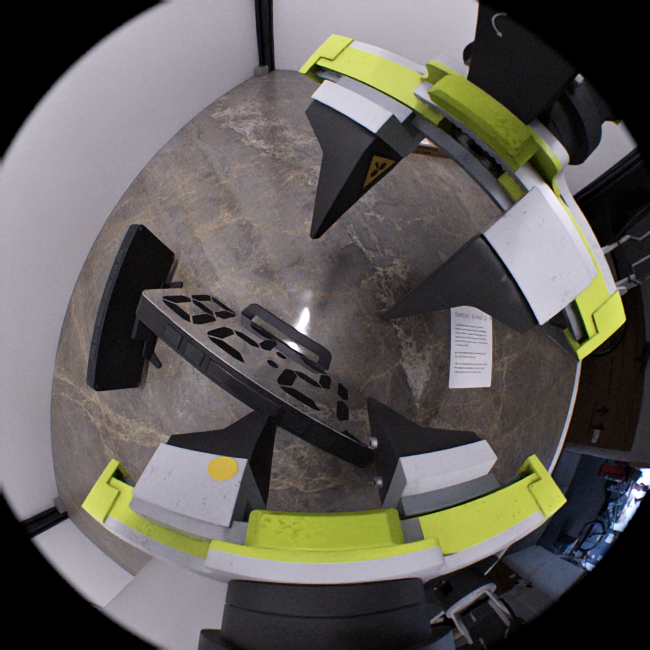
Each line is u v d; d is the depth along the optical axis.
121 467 0.062
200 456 0.068
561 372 0.266
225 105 0.301
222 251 0.253
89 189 0.180
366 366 0.245
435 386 0.247
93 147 0.139
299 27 0.192
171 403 0.224
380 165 0.087
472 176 0.066
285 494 0.218
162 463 0.061
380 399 0.241
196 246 0.252
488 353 0.257
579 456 1.098
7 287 0.080
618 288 0.125
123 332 0.173
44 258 0.145
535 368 0.261
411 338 0.253
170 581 0.082
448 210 0.285
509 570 0.674
